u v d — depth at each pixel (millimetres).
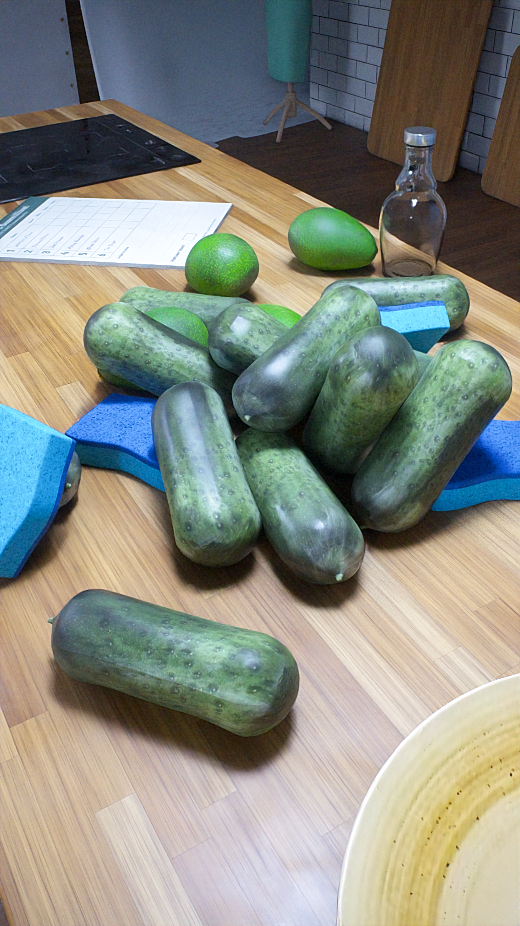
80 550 522
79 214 1020
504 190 3618
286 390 505
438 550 513
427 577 494
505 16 3484
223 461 501
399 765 342
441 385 492
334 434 512
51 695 430
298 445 541
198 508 475
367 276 854
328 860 354
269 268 877
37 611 479
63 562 513
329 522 464
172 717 417
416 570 499
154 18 4204
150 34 4217
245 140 4558
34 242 947
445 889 325
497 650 447
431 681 431
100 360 593
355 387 464
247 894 342
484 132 3845
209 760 396
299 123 4840
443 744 357
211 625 406
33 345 749
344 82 4665
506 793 358
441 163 3845
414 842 332
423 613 471
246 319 577
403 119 4006
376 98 4145
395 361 460
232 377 608
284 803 377
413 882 321
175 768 393
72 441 497
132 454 568
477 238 3283
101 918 335
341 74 4667
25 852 359
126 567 508
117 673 398
